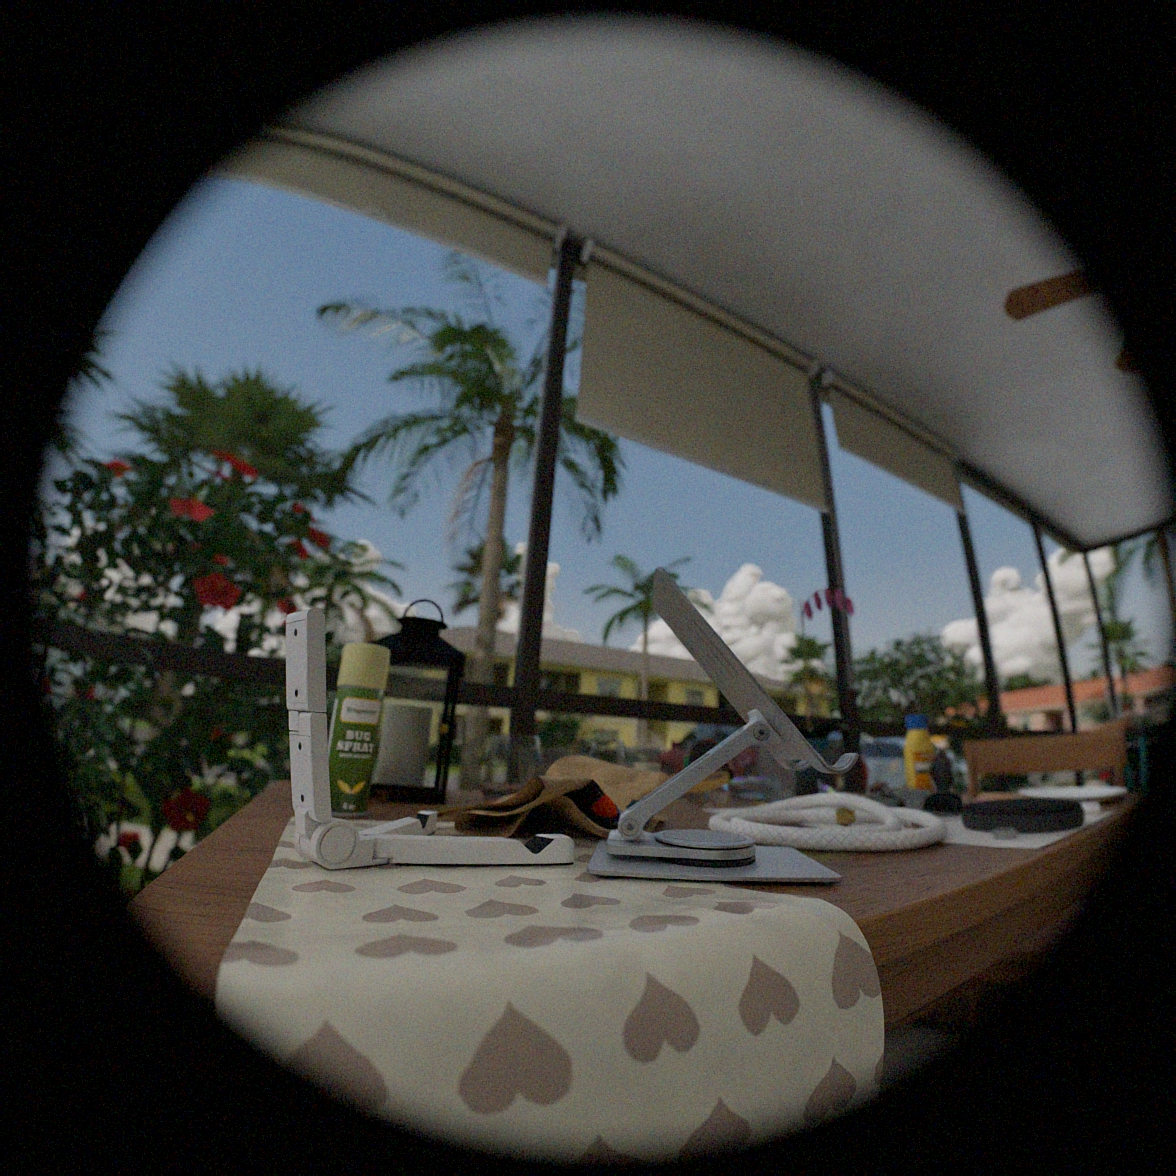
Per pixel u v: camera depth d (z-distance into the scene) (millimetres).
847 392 2242
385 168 1351
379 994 135
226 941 156
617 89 1202
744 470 1752
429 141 1343
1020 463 2770
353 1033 122
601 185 1487
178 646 877
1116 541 3560
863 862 367
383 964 148
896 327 1946
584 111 1266
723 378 1839
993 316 1817
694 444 1664
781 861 349
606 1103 137
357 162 1323
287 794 607
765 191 1469
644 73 1154
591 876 315
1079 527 3465
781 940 203
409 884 266
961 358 2061
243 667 925
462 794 824
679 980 173
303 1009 121
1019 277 1616
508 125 1306
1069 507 3197
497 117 1281
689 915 219
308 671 285
